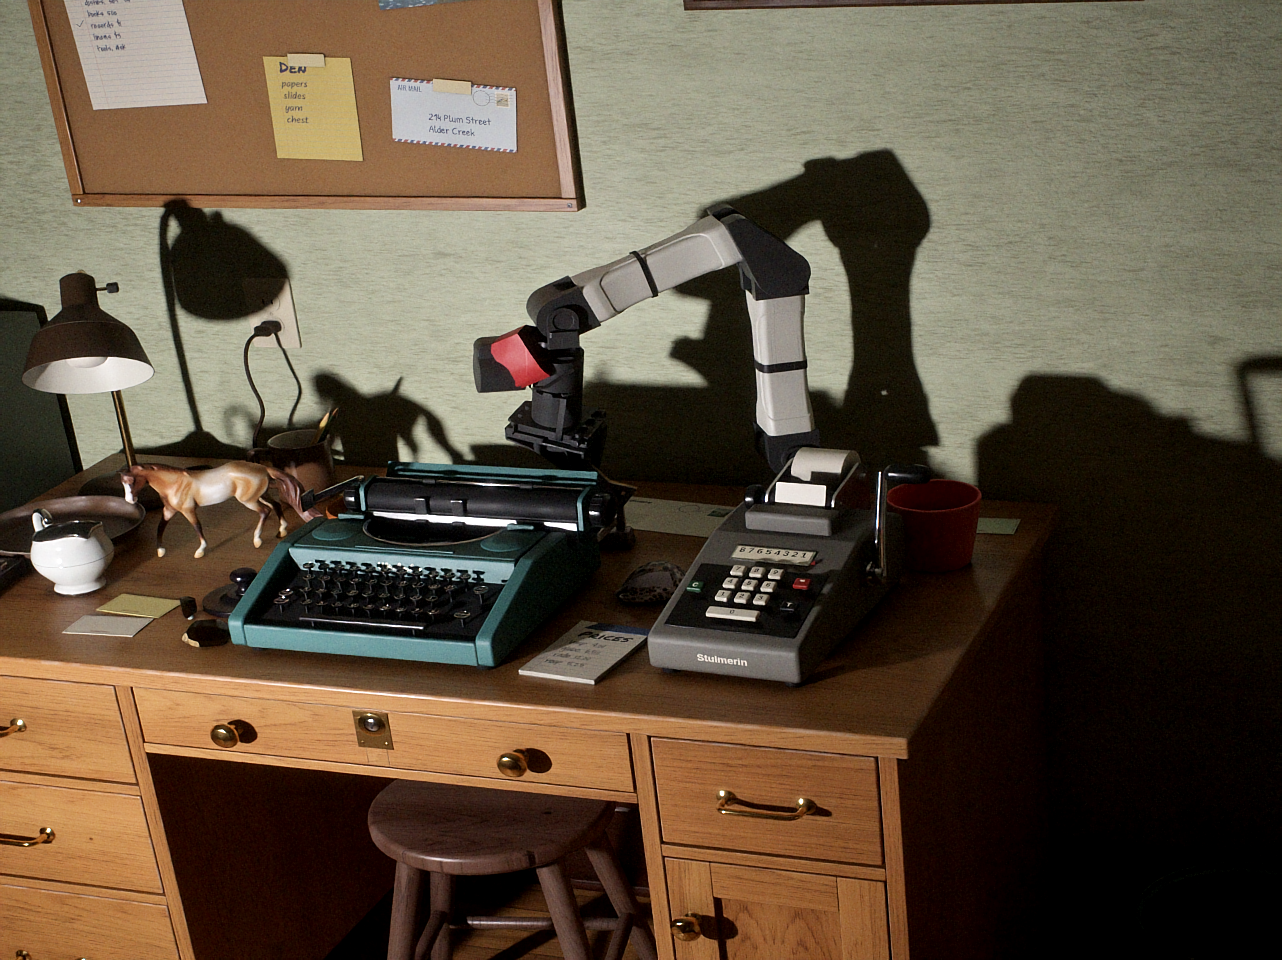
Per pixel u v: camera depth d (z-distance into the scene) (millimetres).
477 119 2885
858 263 2816
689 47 2758
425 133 2918
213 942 2843
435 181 2948
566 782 2481
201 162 3053
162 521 2886
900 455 2920
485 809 2809
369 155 2962
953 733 2528
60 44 3040
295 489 2889
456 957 3256
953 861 2578
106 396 3305
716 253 2640
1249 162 2598
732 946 2521
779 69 2733
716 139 2802
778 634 2397
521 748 2479
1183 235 2663
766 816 2370
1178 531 2840
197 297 3170
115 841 2757
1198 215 2646
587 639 2550
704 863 2469
